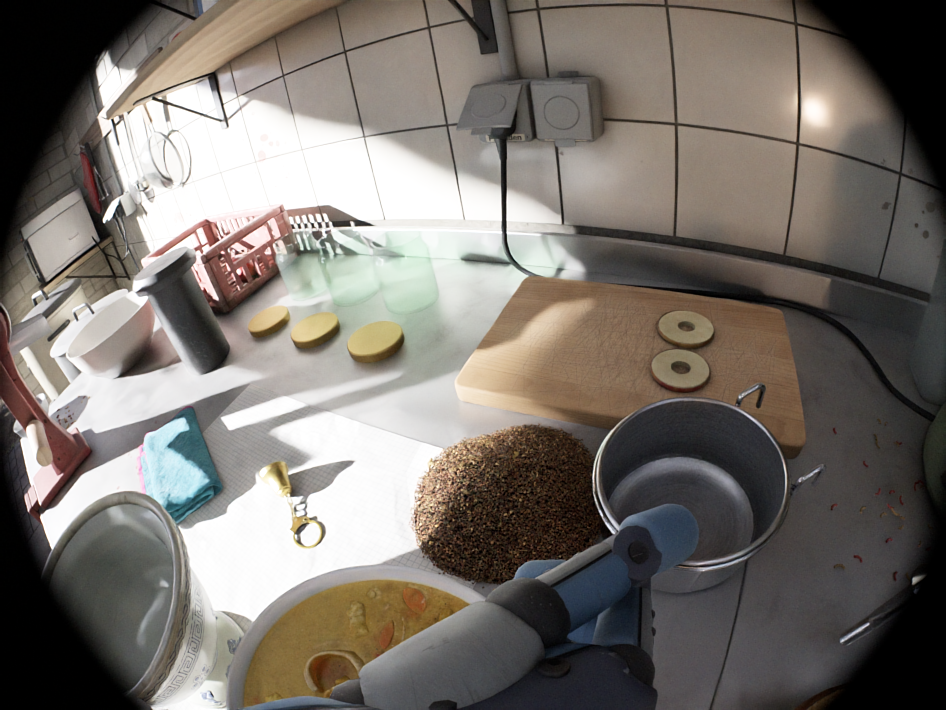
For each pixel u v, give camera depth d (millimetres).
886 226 340
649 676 63
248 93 624
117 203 1013
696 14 313
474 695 54
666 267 509
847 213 365
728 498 278
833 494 254
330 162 665
